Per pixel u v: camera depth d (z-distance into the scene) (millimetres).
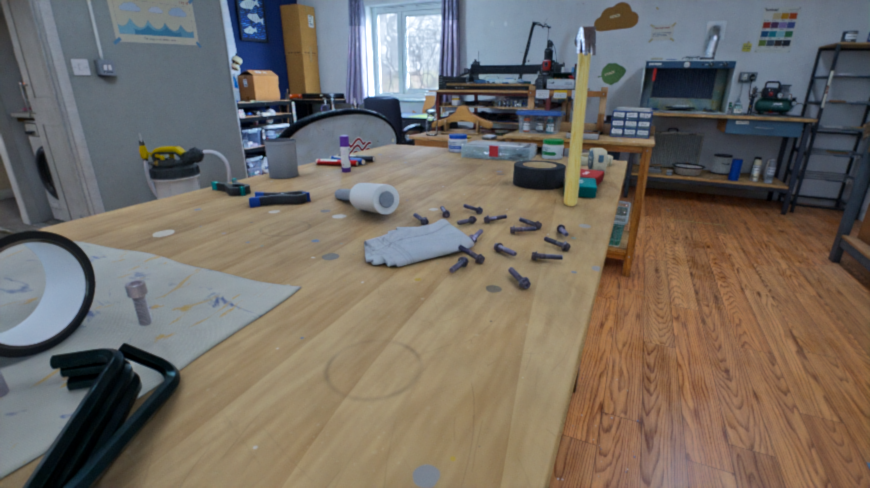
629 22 4325
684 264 2705
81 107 2346
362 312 450
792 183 3671
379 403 322
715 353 1800
